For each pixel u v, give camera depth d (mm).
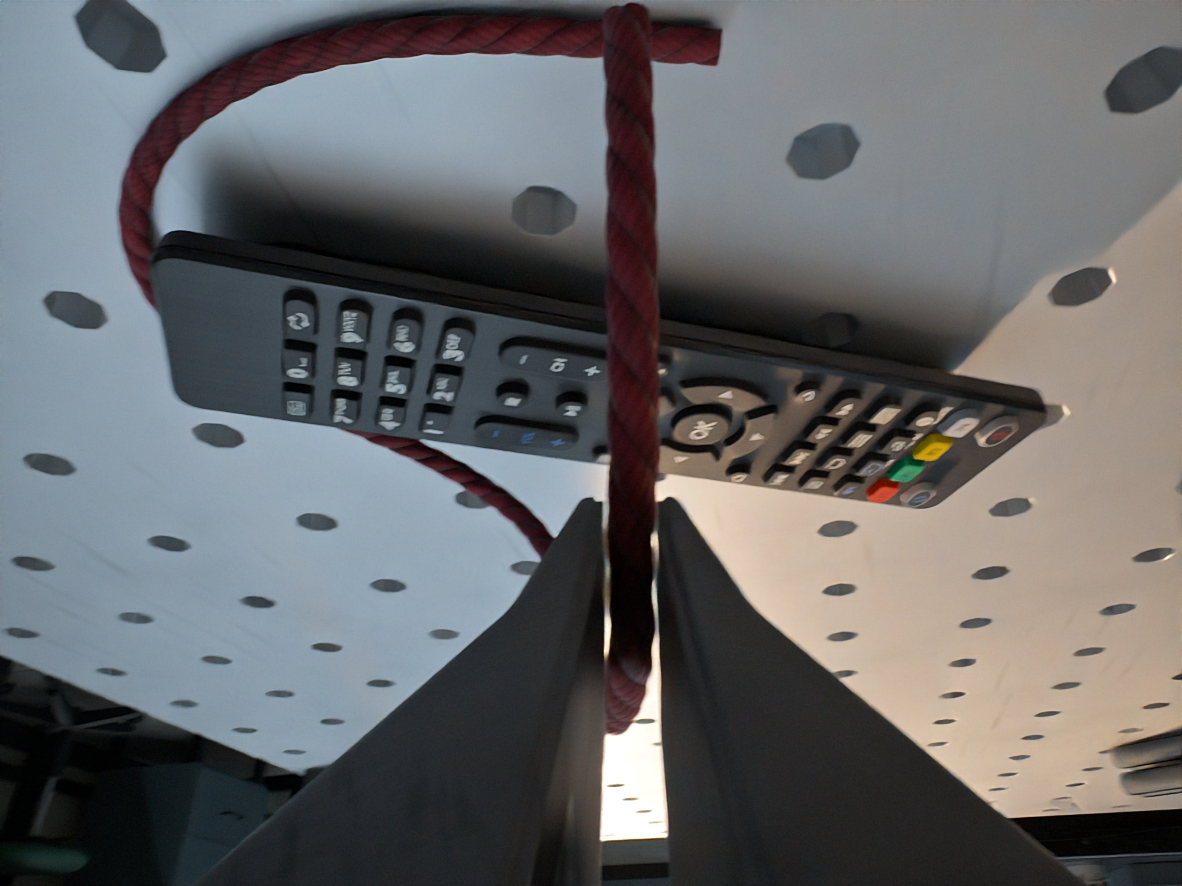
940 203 161
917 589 312
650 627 94
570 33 126
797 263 173
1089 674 397
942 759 534
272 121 144
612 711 104
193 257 145
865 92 141
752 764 52
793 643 66
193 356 166
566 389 177
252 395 177
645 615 93
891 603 323
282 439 223
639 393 86
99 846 3248
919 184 157
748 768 52
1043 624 343
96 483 240
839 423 189
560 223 166
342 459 232
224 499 249
